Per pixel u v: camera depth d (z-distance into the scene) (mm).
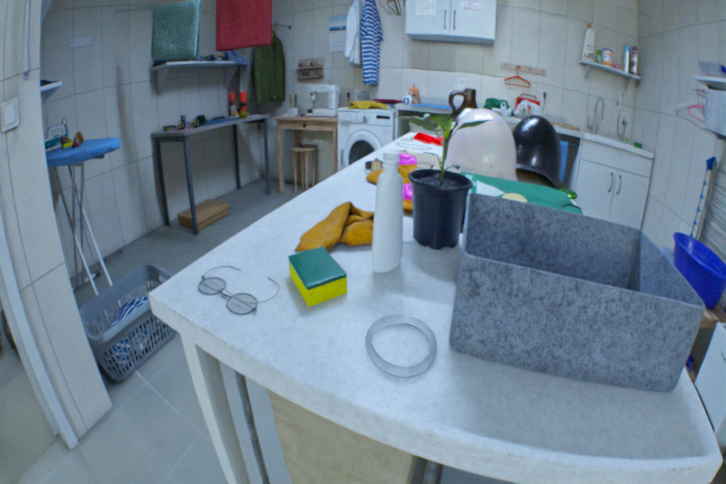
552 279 240
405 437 237
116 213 2257
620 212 2161
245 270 429
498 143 784
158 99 2531
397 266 450
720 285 755
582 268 394
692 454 140
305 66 3590
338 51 3395
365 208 660
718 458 115
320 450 528
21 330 598
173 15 1784
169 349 1409
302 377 272
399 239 436
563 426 215
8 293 545
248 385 1290
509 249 436
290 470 623
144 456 896
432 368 285
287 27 3546
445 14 2519
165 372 1276
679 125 1475
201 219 2713
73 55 1564
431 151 1292
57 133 1567
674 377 201
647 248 314
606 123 2456
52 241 748
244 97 3263
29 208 636
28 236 640
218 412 439
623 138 2342
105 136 2037
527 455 199
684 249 985
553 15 2401
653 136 1905
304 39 3509
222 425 449
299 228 562
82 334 893
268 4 1711
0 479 404
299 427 534
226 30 1793
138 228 2519
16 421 698
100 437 888
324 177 3940
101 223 2108
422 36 2816
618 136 2427
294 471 613
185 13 1772
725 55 772
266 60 3350
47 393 695
